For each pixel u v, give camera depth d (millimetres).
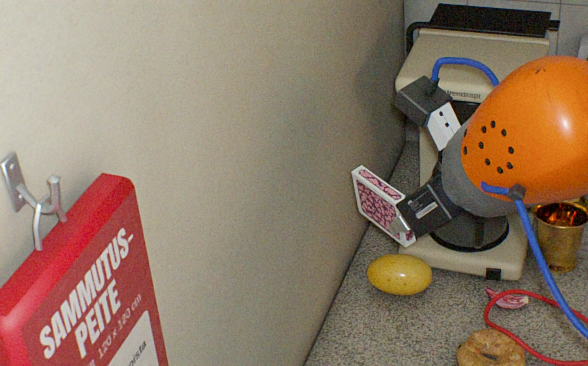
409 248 1436
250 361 1106
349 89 1350
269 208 1098
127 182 692
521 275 1421
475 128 864
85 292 649
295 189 1179
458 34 1365
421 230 1010
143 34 760
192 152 878
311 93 1189
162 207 834
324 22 1200
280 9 1045
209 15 873
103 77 710
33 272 609
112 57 719
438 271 1444
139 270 724
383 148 1595
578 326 818
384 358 1306
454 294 1400
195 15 845
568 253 1394
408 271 1372
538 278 1413
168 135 826
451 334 1333
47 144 652
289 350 1245
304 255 1252
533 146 792
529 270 1429
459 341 1320
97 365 682
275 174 1102
